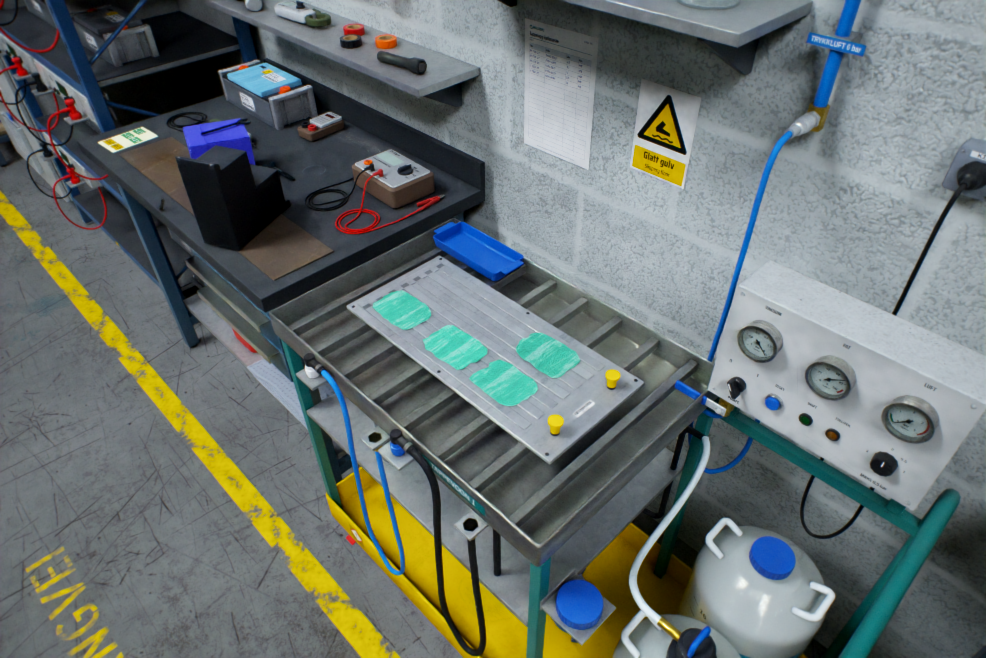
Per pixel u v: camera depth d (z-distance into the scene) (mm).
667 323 1641
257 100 2173
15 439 2358
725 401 1242
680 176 1407
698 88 1283
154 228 2503
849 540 1550
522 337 1383
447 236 1667
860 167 1137
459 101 1792
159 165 1990
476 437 1260
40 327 2809
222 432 2371
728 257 1419
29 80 3017
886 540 1473
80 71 2099
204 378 2573
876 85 1060
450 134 1906
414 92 1600
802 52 1116
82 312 2879
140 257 2902
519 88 1625
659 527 1278
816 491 1552
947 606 1439
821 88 1083
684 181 1405
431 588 1773
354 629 1840
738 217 1355
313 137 2092
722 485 1779
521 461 1218
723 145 1303
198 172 1525
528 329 1404
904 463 994
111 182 2580
